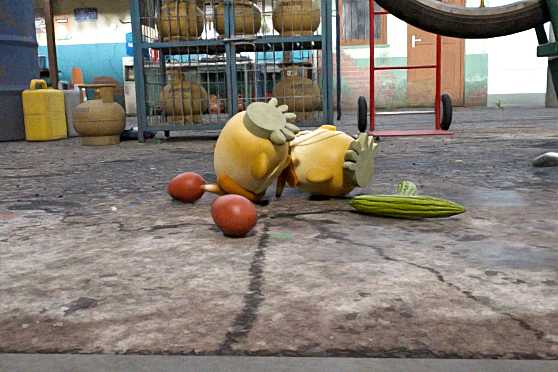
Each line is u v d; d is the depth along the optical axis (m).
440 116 3.051
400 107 8.878
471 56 8.666
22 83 3.362
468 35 1.152
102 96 2.753
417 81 8.865
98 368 0.425
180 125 2.835
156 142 2.760
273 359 0.431
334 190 1.079
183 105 2.944
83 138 2.793
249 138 0.995
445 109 2.963
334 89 8.929
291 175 1.096
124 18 9.068
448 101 2.964
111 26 9.106
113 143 2.807
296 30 2.872
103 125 2.731
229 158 1.017
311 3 2.675
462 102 8.842
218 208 0.807
